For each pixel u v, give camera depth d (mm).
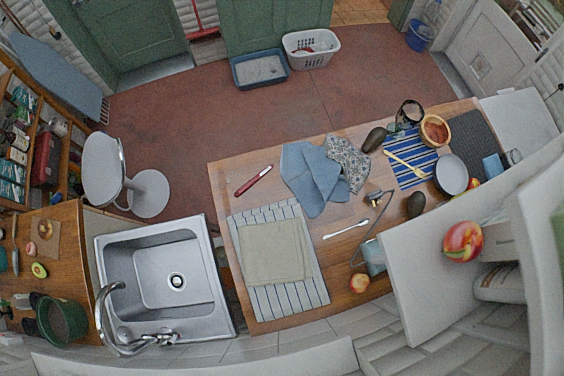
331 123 1949
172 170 1794
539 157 429
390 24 2461
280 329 650
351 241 758
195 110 1991
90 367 352
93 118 1727
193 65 2176
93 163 1158
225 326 674
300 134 1911
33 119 996
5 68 896
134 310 776
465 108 962
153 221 1644
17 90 857
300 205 786
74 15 1327
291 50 2130
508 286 241
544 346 71
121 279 799
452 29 1978
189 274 934
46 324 491
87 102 1674
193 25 1742
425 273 348
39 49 1122
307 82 2099
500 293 254
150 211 1657
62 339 489
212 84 2091
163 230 792
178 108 2001
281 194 817
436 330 305
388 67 2193
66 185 1202
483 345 210
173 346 622
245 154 869
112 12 1519
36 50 1092
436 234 373
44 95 1084
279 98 2033
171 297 890
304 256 711
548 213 110
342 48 2269
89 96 1711
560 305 81
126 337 624
